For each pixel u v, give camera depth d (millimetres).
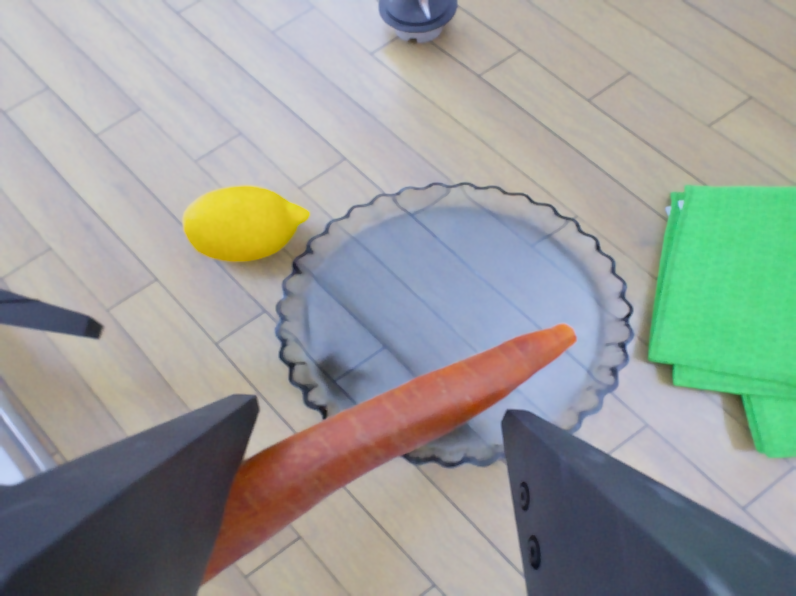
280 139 479
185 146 483
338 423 137
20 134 498
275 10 520
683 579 60
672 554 63
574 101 471
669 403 395
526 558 117
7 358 437
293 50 505
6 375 433
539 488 113
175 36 518
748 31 480
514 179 453
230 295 440
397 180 460
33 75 516
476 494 386
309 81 494
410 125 474
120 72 510
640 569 69
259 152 476
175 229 460
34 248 463
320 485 129
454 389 141
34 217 472
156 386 422
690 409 393
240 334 430
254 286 441
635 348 408
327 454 131
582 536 89
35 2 542
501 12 503
